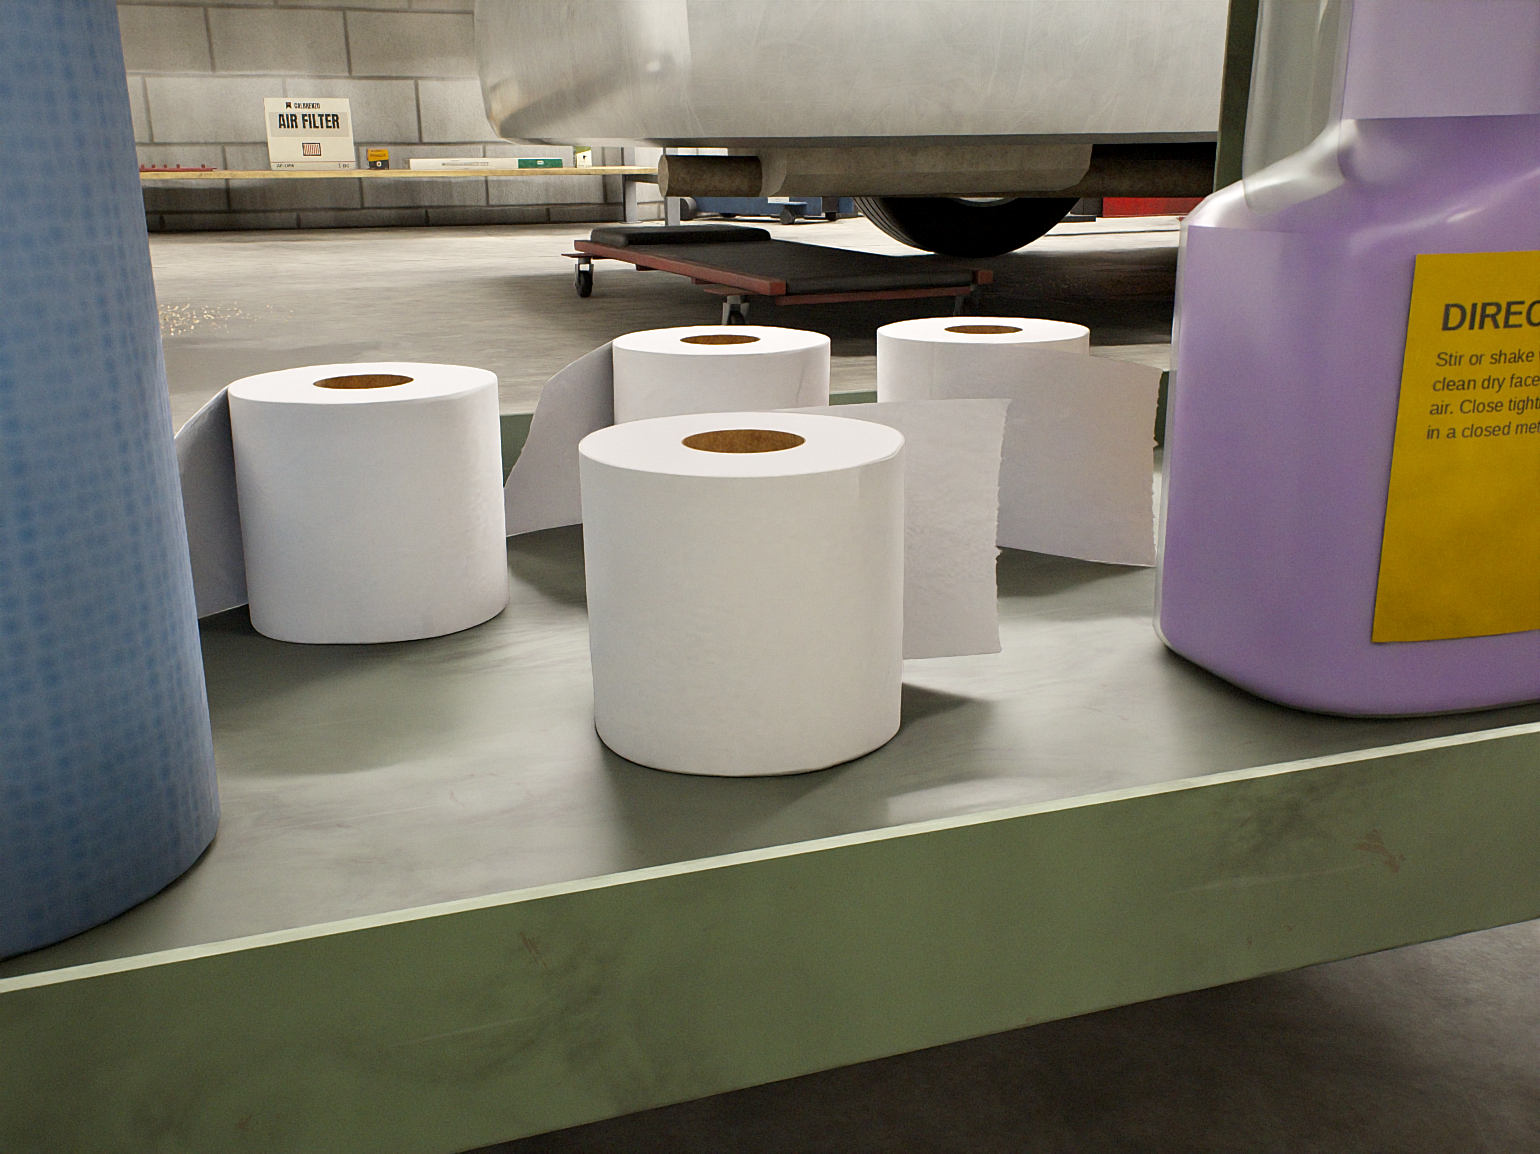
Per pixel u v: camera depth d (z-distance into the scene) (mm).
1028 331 609
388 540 471
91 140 287
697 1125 449
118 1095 223
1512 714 415
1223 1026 497
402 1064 237
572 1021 245
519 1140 443
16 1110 218
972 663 458
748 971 254
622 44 1909
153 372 313
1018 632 486
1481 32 403
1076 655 464
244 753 396
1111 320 2359
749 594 362
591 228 4859
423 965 233
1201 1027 496
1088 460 570
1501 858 306
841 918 257
